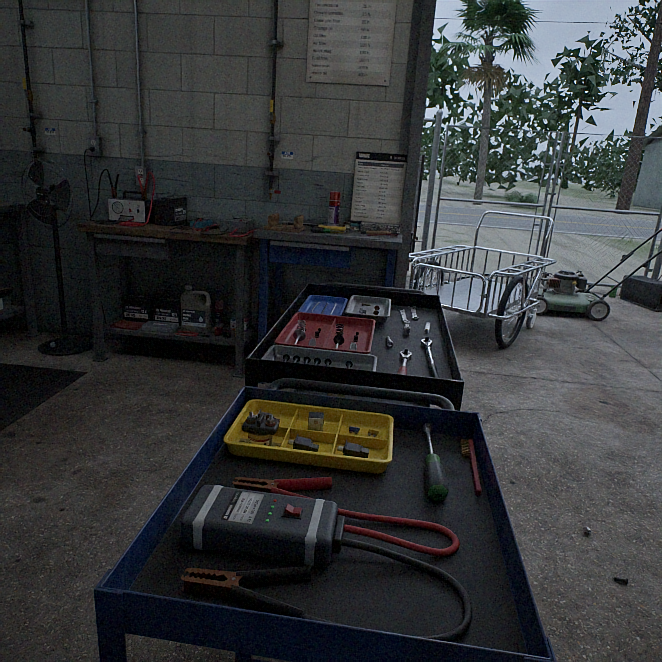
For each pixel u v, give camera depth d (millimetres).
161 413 2717
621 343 4400
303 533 643
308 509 687
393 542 678
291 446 913
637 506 2201
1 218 3576
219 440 892
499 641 564
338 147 3158
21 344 3517
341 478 836
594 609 1659
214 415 2733
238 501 693
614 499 2239
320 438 932
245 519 660
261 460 872
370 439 920
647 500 2247
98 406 2747
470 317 4882
